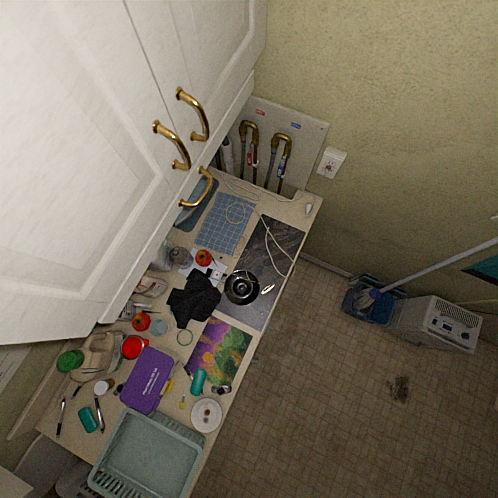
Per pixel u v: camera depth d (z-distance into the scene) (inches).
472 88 20.80
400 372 70.12
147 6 11.34
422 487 63.24
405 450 65.35
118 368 37.63
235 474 64.76
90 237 14.26
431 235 40.72
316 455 65.46
